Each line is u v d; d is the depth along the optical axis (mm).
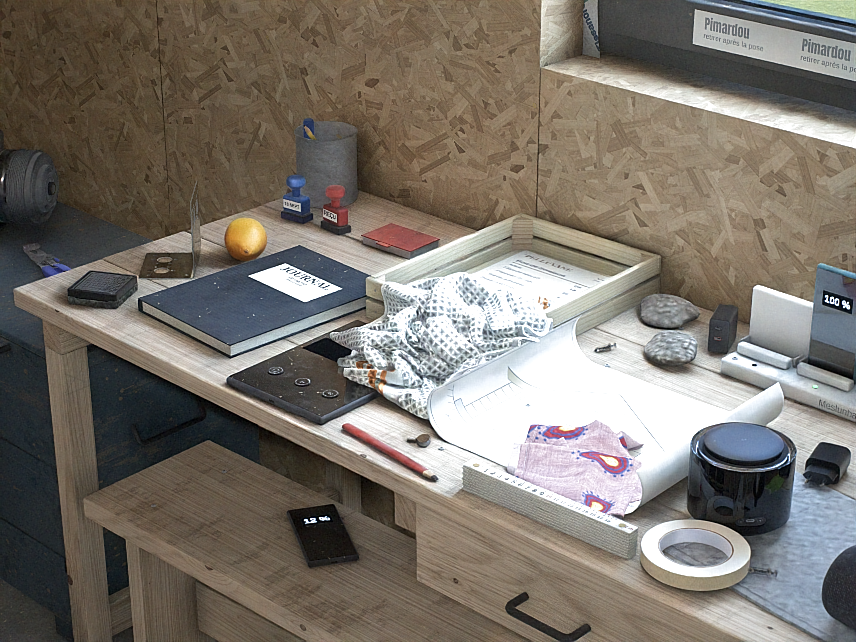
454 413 2173
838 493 2016
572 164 2606
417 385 2256
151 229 3428
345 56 2885
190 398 3004
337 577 2428
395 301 2407
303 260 2610
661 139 2475
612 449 2085
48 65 3508
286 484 2664
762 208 2388
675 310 2441
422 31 2743
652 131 2482
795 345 2288
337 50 2894
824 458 2039
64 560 2942
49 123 3570
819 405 2211
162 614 2662
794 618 1783
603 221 2597
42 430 2866
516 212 2717
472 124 2727
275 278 2547
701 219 2467
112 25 3315
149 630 2650
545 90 2600
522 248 2678
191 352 2367
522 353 2263
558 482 2012
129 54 3305
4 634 3067
